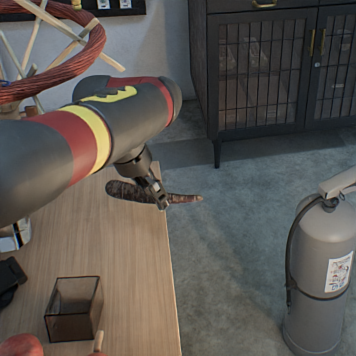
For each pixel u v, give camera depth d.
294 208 2.422
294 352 1.843
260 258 2.177
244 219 2.355
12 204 0.478
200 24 2.370
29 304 1.035
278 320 1.950
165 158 2.703
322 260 1.558
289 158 2.726
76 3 1.171
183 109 3.090
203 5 2.211
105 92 0.680
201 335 1.895
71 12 1.192
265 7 2.121
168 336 0.980
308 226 1.541
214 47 2.218
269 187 2.535
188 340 1.880
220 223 2.332
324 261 1.559
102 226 1.197
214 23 2.156
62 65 0.970
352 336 1.912
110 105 0.649
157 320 1.006
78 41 1.090
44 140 0.515
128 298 1.044
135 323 1.001
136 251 1.138
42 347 0.915
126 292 1.055
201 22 2.329
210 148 2.781
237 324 1.932
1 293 1.036
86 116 0.600
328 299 1.652
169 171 2.618
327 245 1.521
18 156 0.483
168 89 0.821
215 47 2.219
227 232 2.289
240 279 2.090
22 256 1.128
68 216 1.222
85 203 1.257
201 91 2.586
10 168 0.474
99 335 0.878
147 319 1.007
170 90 0.822
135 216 1.223
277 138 2.870
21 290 1.061
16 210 0.486
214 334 1.899
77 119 0.583
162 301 1.039
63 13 1.206
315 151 2.782
